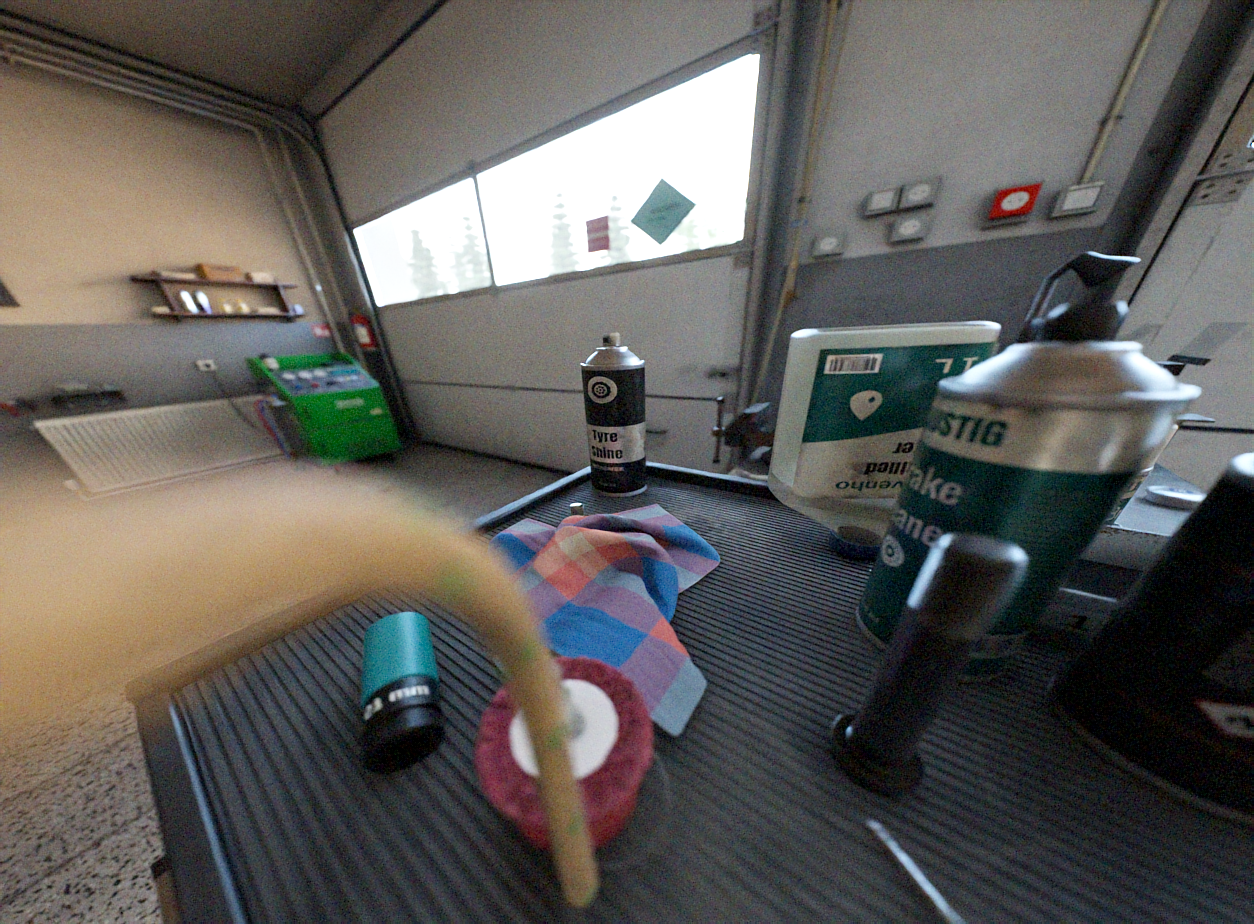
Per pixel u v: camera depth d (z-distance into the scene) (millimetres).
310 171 3014
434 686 190
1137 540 255
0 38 1929
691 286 1660
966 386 155
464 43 1780
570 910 126
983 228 1145
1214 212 901
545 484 2581
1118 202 999
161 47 2181
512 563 303
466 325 2636
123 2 1894
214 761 177
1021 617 172
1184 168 878
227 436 2937
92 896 710
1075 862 131
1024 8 961
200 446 2837
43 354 2293
